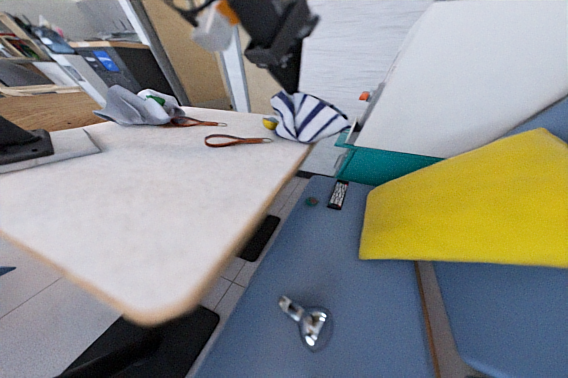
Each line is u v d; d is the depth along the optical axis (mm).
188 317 588
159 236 140
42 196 180
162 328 563
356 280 337
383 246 312
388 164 581
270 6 163
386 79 468
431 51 320
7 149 229
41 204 170
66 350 528
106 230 145
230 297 652
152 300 102
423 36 308
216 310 617
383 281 335
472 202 225
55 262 122
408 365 242
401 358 248
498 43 286
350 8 507
